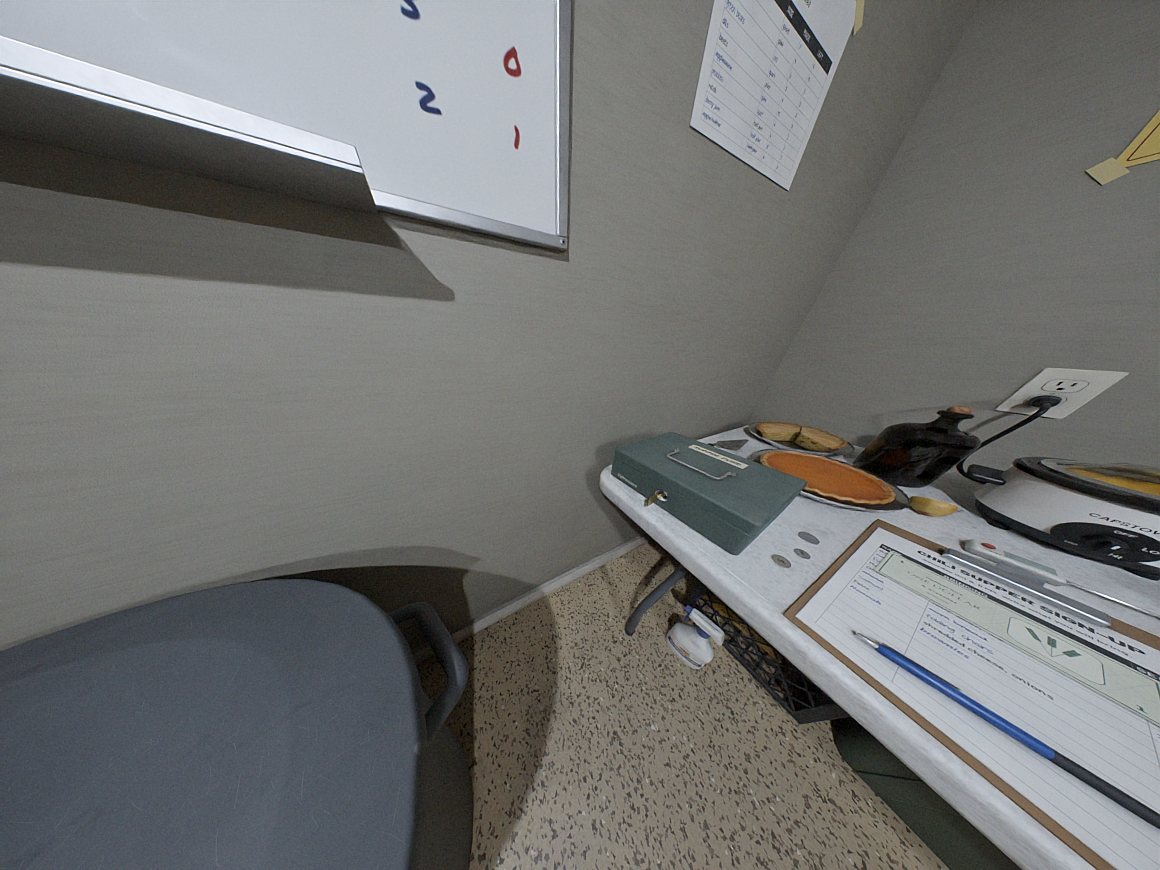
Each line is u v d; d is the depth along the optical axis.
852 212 0.542
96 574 0.248
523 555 0.634
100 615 0.268
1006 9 0.393
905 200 0.514
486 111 0.207
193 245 0.178
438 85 0.189
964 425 0.526
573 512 0.642
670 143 0.294
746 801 0.463
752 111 0.320
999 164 0.428
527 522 0.565
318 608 0.264
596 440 0.529
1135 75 0.339
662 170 0.306
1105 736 0.172
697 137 0.305
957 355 0.511
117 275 0.171
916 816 0.422
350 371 0.261
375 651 0.231
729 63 0.279
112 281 0.171
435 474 0.379
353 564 0.393
